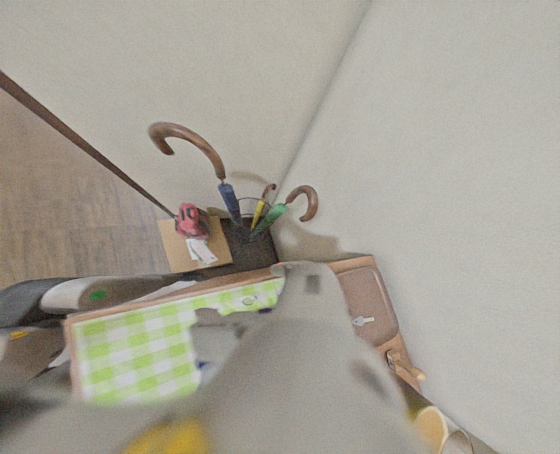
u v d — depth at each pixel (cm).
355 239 36.6
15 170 74.0
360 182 31.3
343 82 29.3
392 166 25.0
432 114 19.2
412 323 28.6
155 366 16.2
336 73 30.1
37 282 27.2
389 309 29.7
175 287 88.6
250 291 21.3
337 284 9.1
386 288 29.6
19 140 76.5
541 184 13.9
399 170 24.2
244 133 40.3
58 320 27.1
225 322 8.6
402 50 20.3
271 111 35.7
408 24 19.2
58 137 82.3
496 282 17.9
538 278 15.3
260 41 24.2
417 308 27.1
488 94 15.2
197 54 24.4
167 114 32.4
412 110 20.9
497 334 18.8
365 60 24.8
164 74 26.1
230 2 20.2
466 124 17.0
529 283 15.8
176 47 23.3
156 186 55.8
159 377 16.2
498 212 16.5
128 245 84.4
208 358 8.3
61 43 21.1
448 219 20.3
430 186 21.2
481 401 22.0
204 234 72.4
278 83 30.4
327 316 6.0
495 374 19.9
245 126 38.3
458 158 18.2
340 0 21.6
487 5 14.1
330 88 32.3
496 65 14.5
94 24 20.1
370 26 23.0
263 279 22.4
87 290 29.1
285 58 26.8
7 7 17.9
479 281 19.1
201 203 75.1
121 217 85.6
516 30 13.2
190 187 60.2
